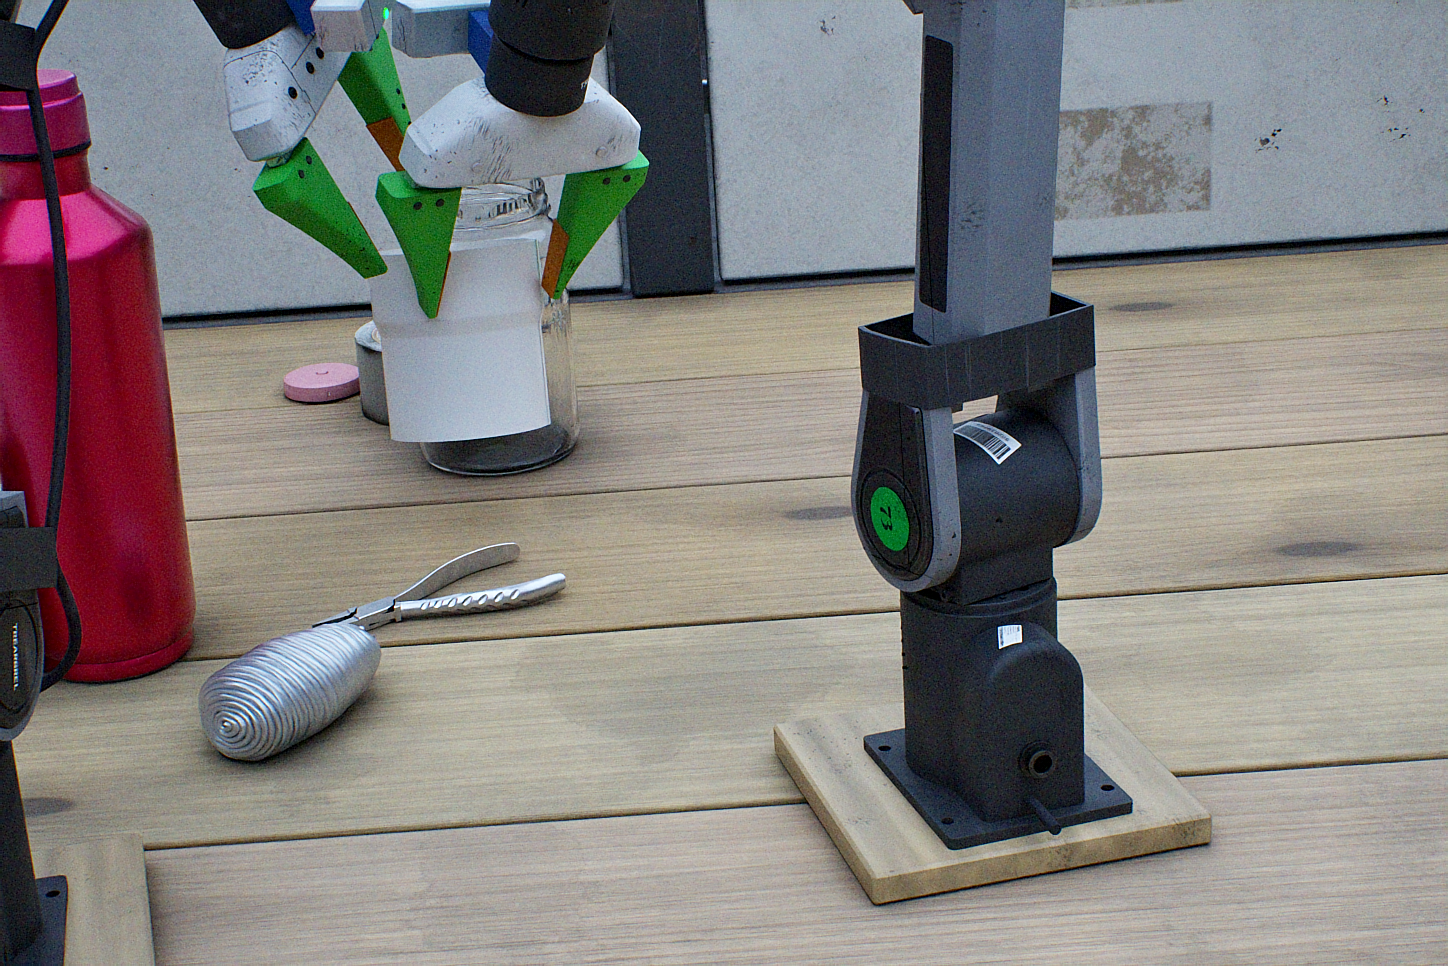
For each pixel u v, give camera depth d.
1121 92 1.777
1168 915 0.977
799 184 1.790
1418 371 1.556
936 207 0.962
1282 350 1.609
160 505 1.219
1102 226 1.811
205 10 1.244
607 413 1.569
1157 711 1.141
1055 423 1.021
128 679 1.238
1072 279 1.787
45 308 1.160
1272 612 1.235
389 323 1.347
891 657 1.211
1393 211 1.816
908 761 1.062
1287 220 1.815
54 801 1.121
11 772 0.951
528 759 1.132
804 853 1.038
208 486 1.487
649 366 1.656
